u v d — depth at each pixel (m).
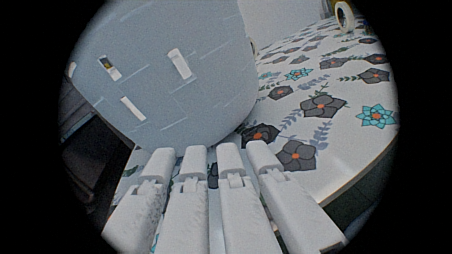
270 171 0.073
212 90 0.207
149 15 0.141
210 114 0.221
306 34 0.679
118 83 0.168
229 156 0.082
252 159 0.085
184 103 0.197
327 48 0.440
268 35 0.794
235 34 0.214
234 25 0.211
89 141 1.196
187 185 0.063
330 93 0.269
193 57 0.178
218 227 0.168
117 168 1.366
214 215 0.183
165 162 0.079
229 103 0.231
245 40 0.242
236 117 0.254
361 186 0.720
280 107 0.305
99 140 1.321
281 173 0.069
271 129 0.265
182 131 0.220
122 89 0.171
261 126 0.284
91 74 0.160
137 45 0.150
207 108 0.214
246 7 0.705
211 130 0.236
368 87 0.233
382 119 0.175
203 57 0.184
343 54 0.365
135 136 0.231
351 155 0.164
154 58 0.161
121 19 0.134
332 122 0.215
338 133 0.196
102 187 0.968
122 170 1.416
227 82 0.217
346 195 0.729
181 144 0.237
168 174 0.076
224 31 0.196
